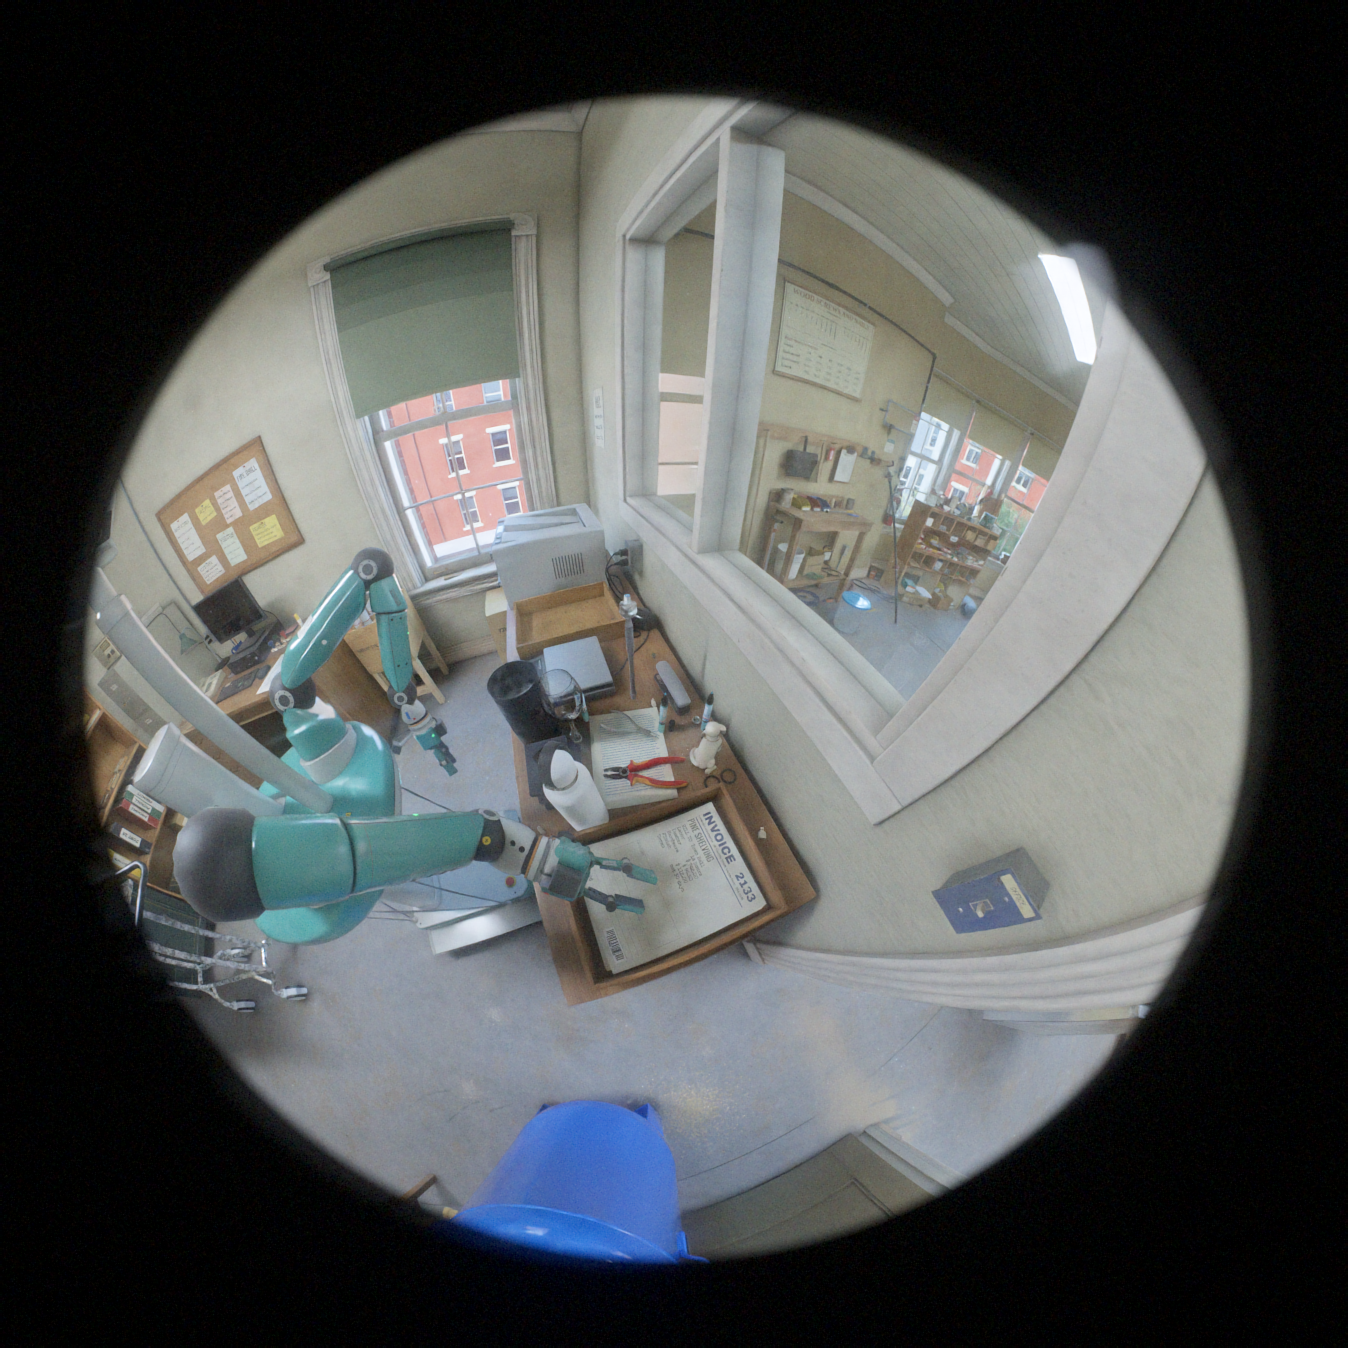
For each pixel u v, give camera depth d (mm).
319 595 1237
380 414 959
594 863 360
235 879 69
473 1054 576
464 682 1901
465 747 1563
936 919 248
